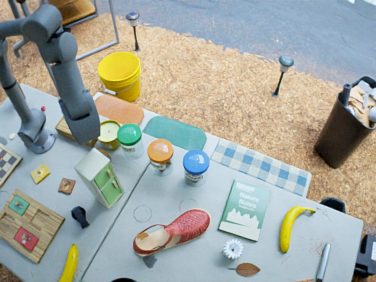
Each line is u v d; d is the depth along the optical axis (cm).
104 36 253.5
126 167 99.3
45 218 87.9
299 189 127.7
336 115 155.4
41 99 115.9
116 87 190.2
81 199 92.5
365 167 183.5
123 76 217.0
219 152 137.6
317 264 81.8
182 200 93.2
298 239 86.3
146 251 79.0
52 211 88.5
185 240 85.4
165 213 90.8
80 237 85.7
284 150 190.2
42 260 80.9
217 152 137.6
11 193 92.6
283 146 191.8
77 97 66.6
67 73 63.2
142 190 94.9
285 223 86.1
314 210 89.5
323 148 180.4
